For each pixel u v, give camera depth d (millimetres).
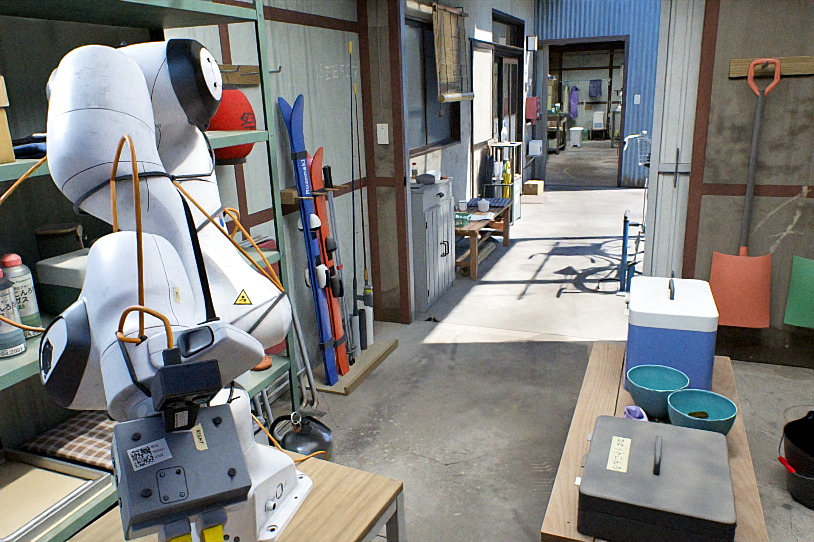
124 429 481
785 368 3291
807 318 3083
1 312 1349
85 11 1672
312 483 1063
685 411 1893
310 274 3095
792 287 3117
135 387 501
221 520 480
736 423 1923
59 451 1745
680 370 2051
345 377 3327
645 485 1460
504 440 2719
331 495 1038
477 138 6593
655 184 3419
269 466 971
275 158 2158
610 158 12396
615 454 1585
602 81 16038
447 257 4593
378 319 4158
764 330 3305
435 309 4346
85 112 660
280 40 2950
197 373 456
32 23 1803
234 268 869
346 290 3767
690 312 2011
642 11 8307
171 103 796
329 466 1118
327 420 2935
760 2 2925
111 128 663
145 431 487
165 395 439
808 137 3000
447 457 2609
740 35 2989
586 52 15992
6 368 1332
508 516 2240
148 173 681
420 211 4098
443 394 3144
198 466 485
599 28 8544
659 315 2025
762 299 3154
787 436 2352
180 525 466
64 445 1766
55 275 1605
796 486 2246
